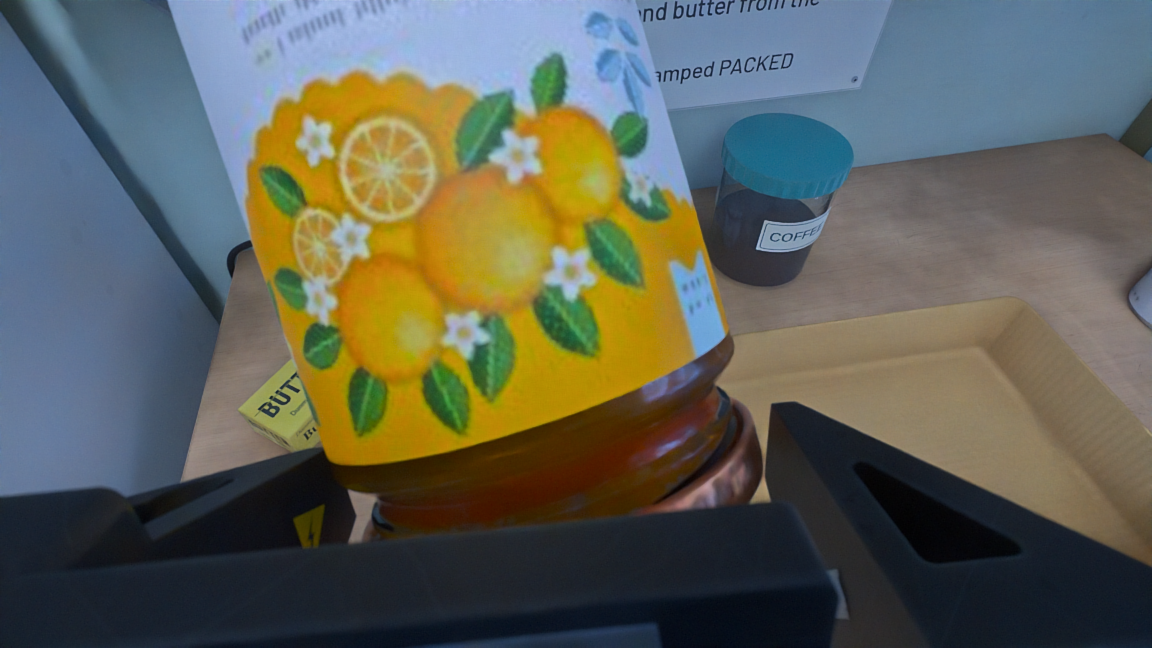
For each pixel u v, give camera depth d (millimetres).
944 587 63
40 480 349
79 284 409
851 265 563
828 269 560
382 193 65
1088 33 605
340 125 65
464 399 67
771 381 469
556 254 67
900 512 80
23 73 388
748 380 467
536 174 66
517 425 67
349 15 63
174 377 508
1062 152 687
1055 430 430
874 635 69
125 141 488
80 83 449
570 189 68
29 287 364
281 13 65
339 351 71
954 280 548
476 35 65
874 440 86
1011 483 410
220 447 439
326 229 68
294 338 78
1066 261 564
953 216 611
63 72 441
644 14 491
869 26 541
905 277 552
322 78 64
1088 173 659
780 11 513
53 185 399
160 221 548
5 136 364
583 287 68
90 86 452
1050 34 596
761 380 469
